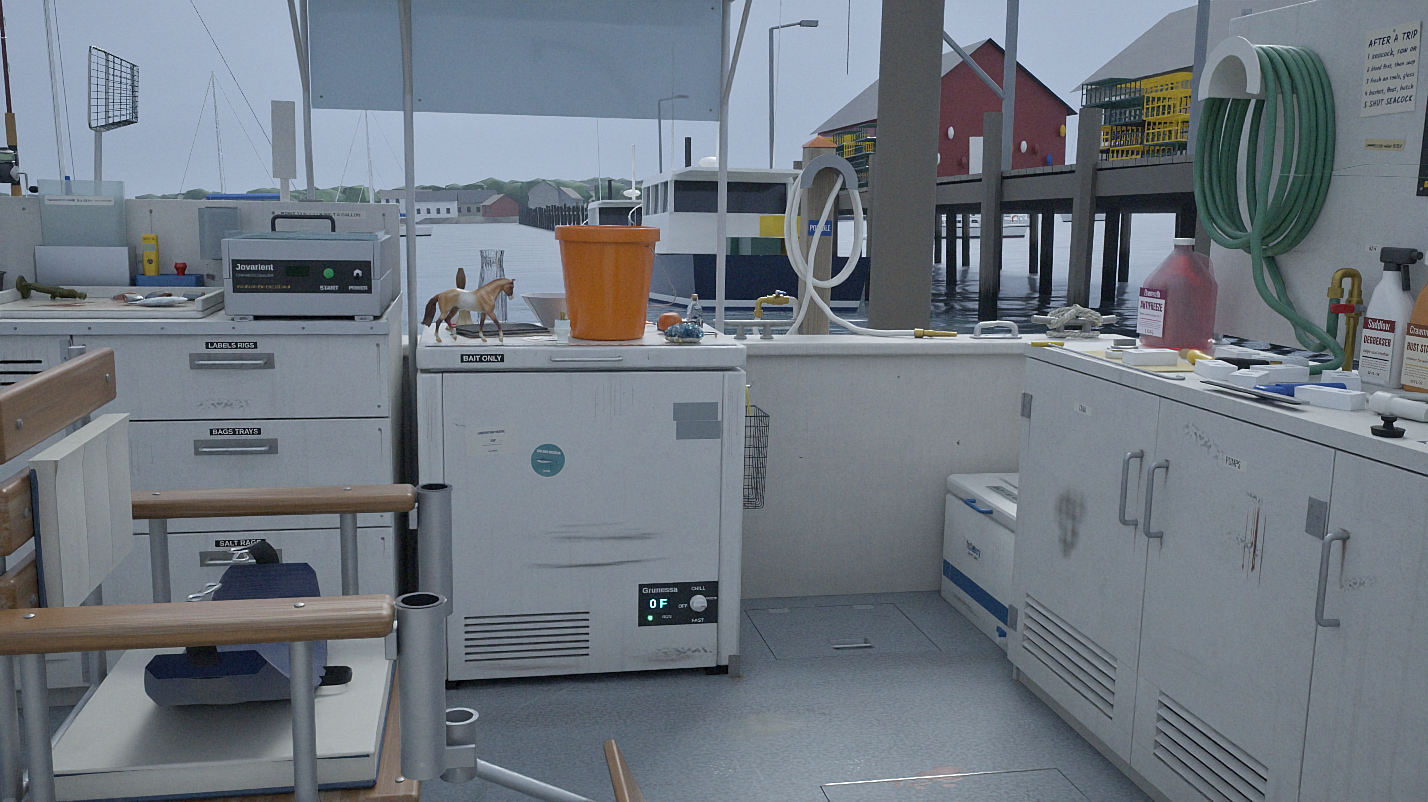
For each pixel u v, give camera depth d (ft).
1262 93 9.156
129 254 10.255
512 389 9.512
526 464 9.631
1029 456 9.851
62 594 4.641
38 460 4.535
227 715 5.044
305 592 5.857
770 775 8.531
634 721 9.359
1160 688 8.004
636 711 9.540
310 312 9.178
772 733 9.199
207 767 4.637
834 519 12.308
